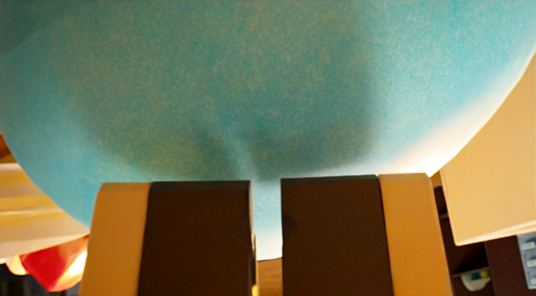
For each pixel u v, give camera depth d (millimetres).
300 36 92
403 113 98
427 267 79
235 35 91
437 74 97
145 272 77
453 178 223
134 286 76
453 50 97
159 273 77
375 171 102
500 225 206
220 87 93
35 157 106
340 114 95
